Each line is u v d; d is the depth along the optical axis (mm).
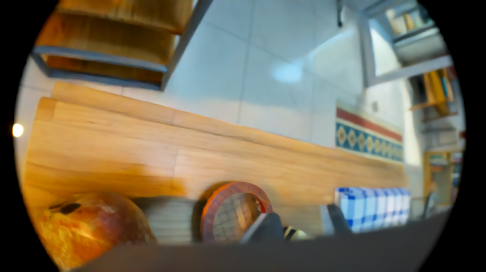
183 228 211
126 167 191
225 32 1144
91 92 200
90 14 419
